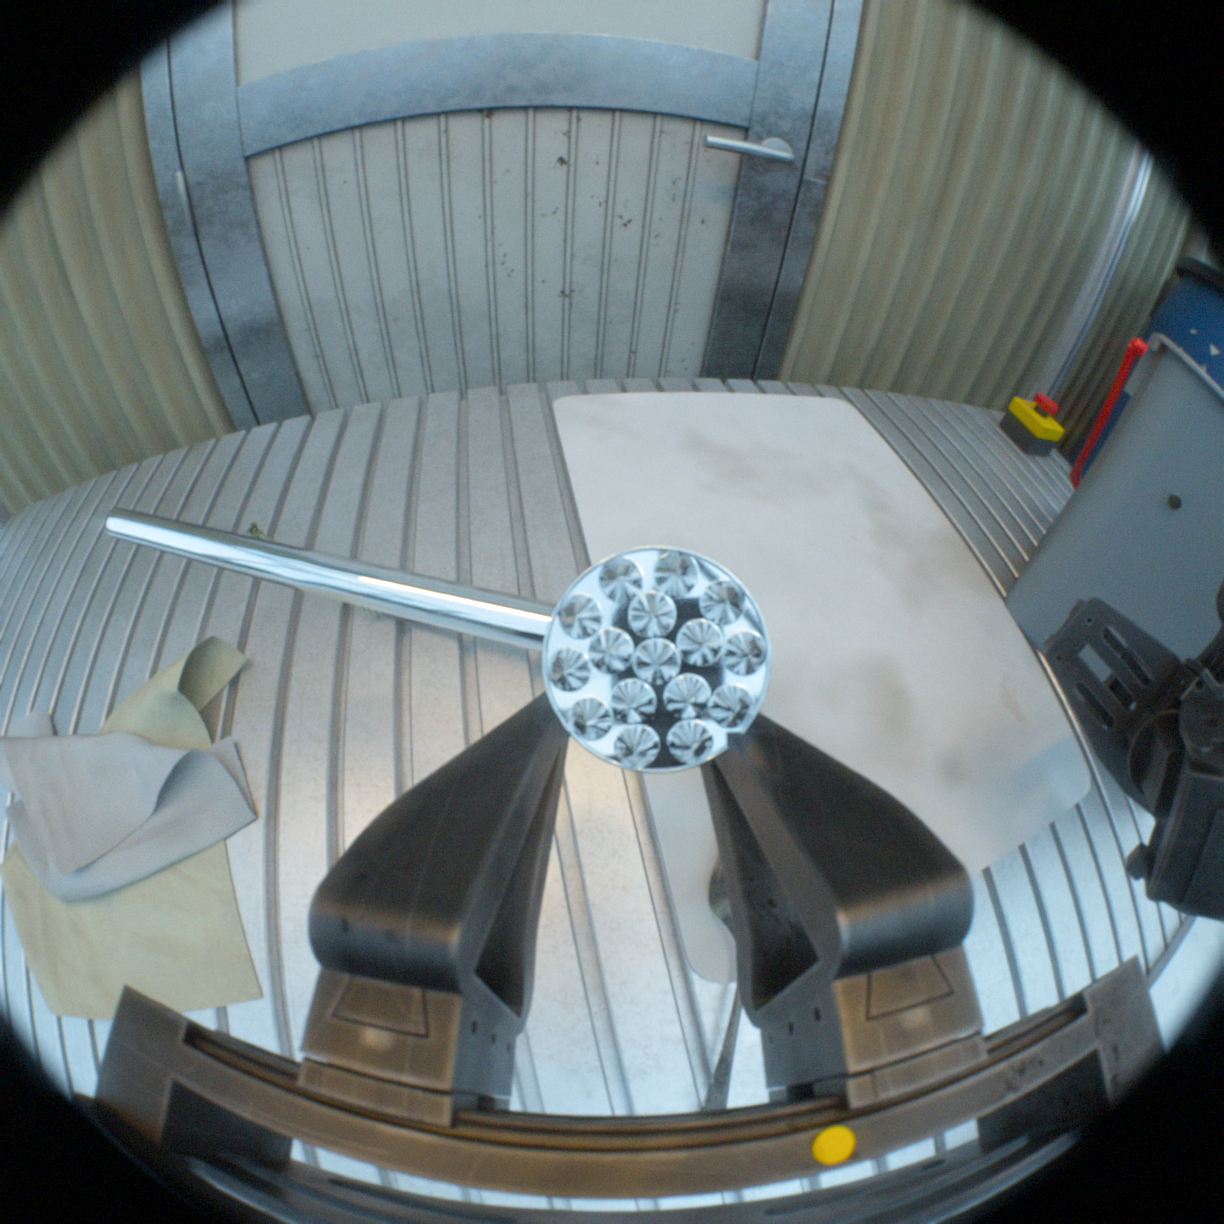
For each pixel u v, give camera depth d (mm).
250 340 507
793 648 299
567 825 245
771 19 264
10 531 332
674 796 242
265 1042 147
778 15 258
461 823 63
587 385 473
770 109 375
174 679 219
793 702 277
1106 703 155
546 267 547
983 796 241
